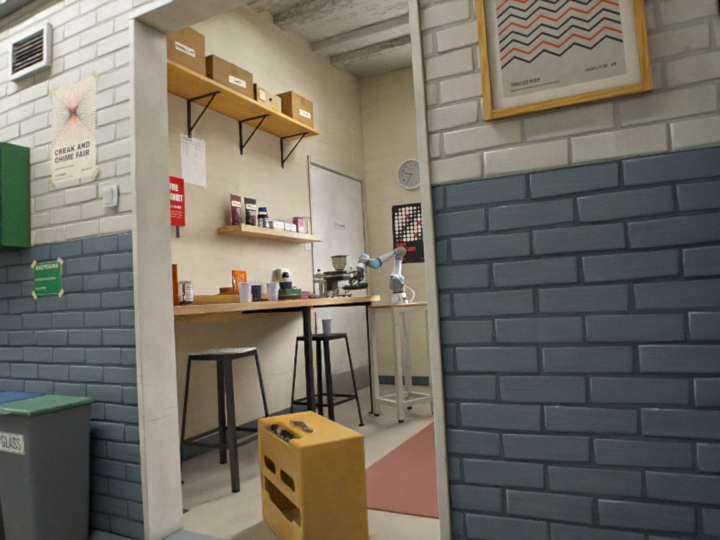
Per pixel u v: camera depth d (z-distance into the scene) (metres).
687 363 1.197
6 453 1.921
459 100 1.464
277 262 4.015
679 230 1.211
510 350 1.383
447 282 1.465
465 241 1.445
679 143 1.215
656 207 1.235
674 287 1.215
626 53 1.258
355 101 5.431
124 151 2.080
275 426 2.049
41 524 1.861
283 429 2.050
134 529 2.010
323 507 1.752
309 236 4.071
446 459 1.444
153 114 2.125
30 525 1.864
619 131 1.274
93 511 2.125
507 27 1.391
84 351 2.167
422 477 2.551
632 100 1.263
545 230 1.350
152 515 1.973
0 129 2.503
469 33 1.452
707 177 1.189
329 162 4.849
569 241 1.322
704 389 1.180
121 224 2.077
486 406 1.407
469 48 1.451
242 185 3.706
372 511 2.188
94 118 2.166
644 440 1.236
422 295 5.192
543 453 1.338
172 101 3.163
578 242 1.312
